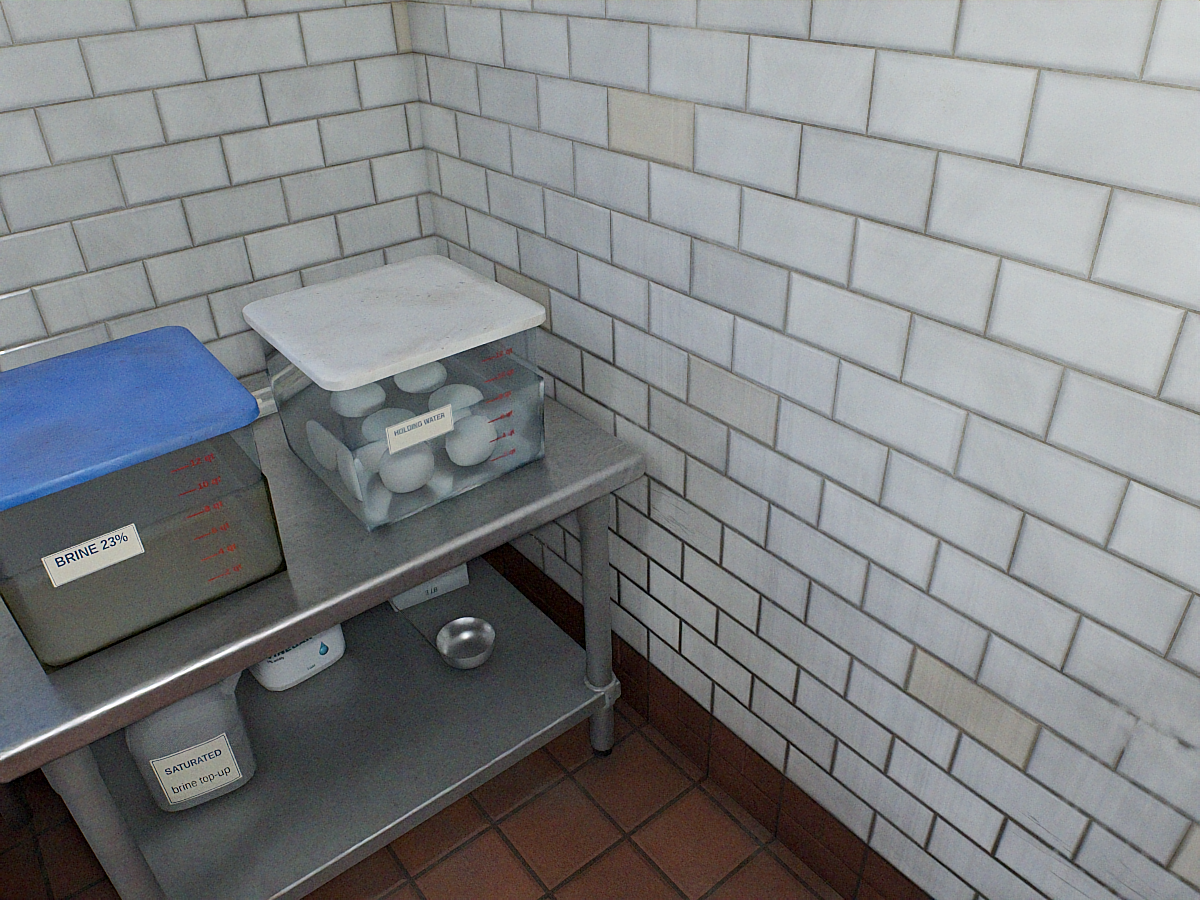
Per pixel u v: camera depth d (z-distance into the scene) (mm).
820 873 1295
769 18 836
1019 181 702
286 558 1003
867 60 770
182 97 1207
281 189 1347
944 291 793
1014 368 764
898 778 1080
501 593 1602
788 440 1025
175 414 865
